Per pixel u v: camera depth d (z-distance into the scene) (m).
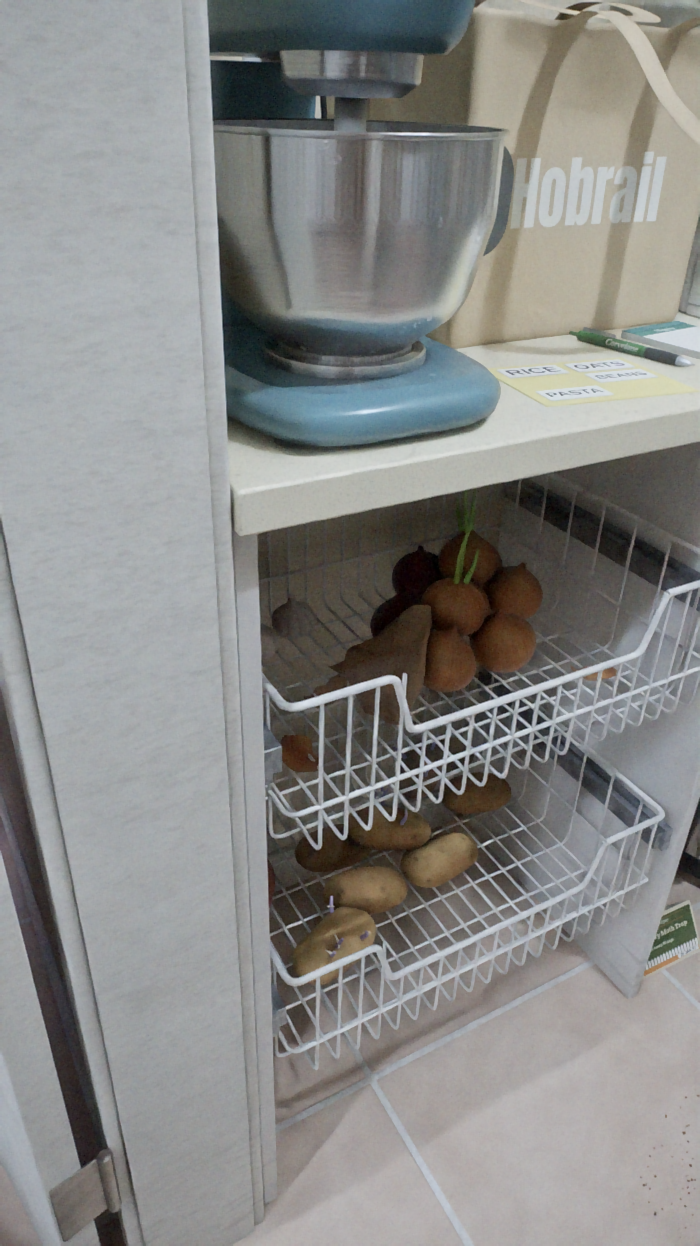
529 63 0.744
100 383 0.464
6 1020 0.644
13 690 0.530
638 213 0.878
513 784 1.408
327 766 1.361
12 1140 0.826
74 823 0.595
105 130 0.409
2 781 1.405
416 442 0.618
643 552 1.022
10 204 0.405
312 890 1.432
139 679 0.565
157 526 0.520
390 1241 1.000
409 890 1.437
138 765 0.598
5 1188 1.037
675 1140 1.105
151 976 0.707
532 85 0.757
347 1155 1.079
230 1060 0.818
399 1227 1.013
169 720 0.593
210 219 0.456
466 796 1.274
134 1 0.391
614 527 1.069
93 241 0.429
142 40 0.400
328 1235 1.004
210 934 0.718
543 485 1.173
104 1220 1.012
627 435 0.680
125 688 0.563
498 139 0.557
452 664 0.964
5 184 0.400
